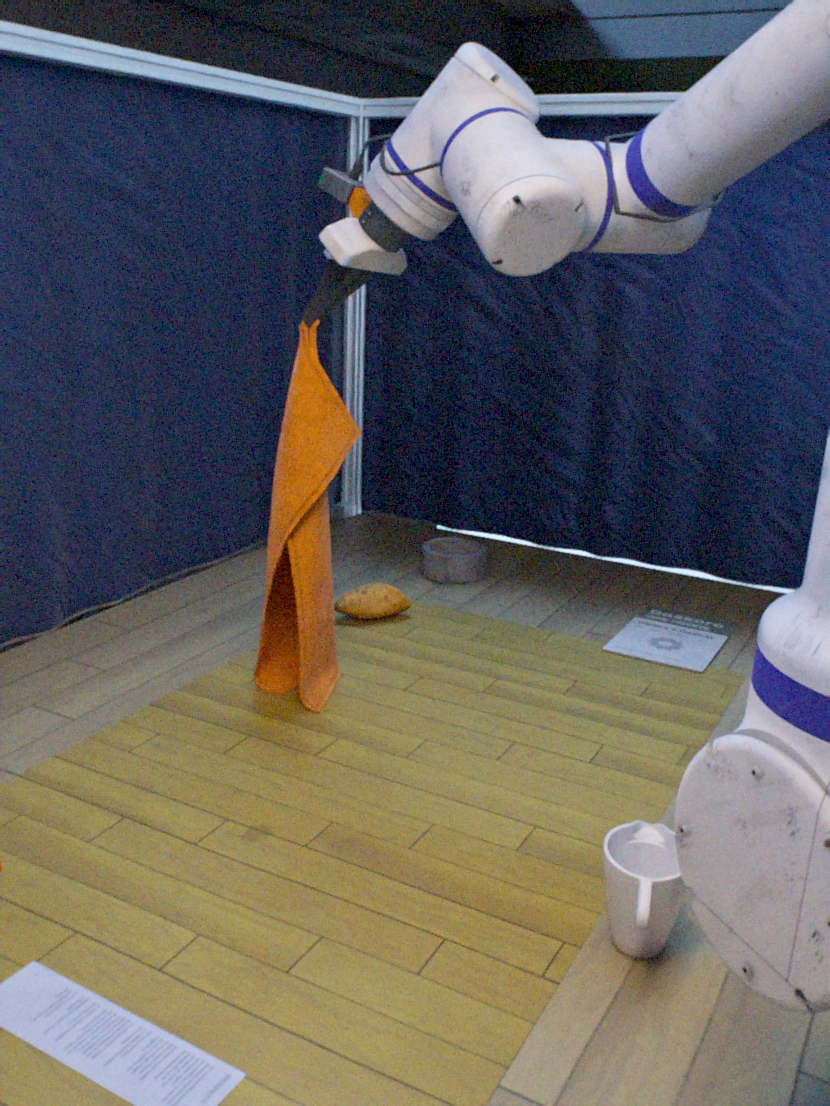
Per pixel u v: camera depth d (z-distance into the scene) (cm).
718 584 177.5
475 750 118.7
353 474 206.8
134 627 150.1
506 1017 79.1
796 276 162.7
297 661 136.8
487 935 88.1
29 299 134.5
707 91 84.9
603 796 110.2
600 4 297.2
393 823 103.8
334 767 113.9
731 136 84.4
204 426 170.7
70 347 143.4
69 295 141.7
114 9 182.4
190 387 166.7
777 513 173.4
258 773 112.1
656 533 183.9
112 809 104.4
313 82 237.9
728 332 170.7
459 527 202.2
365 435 207.9
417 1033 77.2
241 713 125.4
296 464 118.3
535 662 143.0
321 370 117.7
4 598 140.7
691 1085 73.6
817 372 165.4
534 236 93.9
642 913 80.1
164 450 164.2
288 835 101.2
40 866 95.0
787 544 174.2
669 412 177.6
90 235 142.5
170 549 169.7
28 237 132.8
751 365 169.3
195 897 91.5
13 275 132.0
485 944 87.0
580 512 190.7
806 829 56.6
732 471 174.9
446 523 203.4
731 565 178.6
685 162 89.3
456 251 188.9
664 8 289.8
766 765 59.0
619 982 83.4
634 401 180.4
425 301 194.8
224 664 138.7
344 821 103.9
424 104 101.7
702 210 99.2
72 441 146.7
